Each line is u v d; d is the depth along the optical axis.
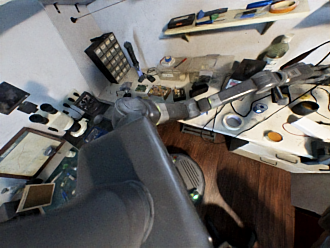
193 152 1.257
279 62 0.615
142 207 0.096
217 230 0.891
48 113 0.520
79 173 0.163
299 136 0.469
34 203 0.602
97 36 0.967
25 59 0.674
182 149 1.313
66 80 0.889
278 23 0.493
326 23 0.436
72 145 0.880
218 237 0.799
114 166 0.155
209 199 1.004
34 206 0.597
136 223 0.079
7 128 0.691
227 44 0.651
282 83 0.375
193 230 0.102
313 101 0.476
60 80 0.855
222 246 0.584
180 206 0.114
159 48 0.878
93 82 1.055
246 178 0.998
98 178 0.151
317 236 0.644
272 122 0.528
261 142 0.501
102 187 0.087
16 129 0.726
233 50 0.664
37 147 0.807
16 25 0.612
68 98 0.925
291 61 0.441
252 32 0.557
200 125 0.634
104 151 0.172
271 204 0.871
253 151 0.863
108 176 0.149
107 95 1.095
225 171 1.074
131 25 0.812
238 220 0.883
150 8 0.664
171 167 0.141
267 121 0.537
